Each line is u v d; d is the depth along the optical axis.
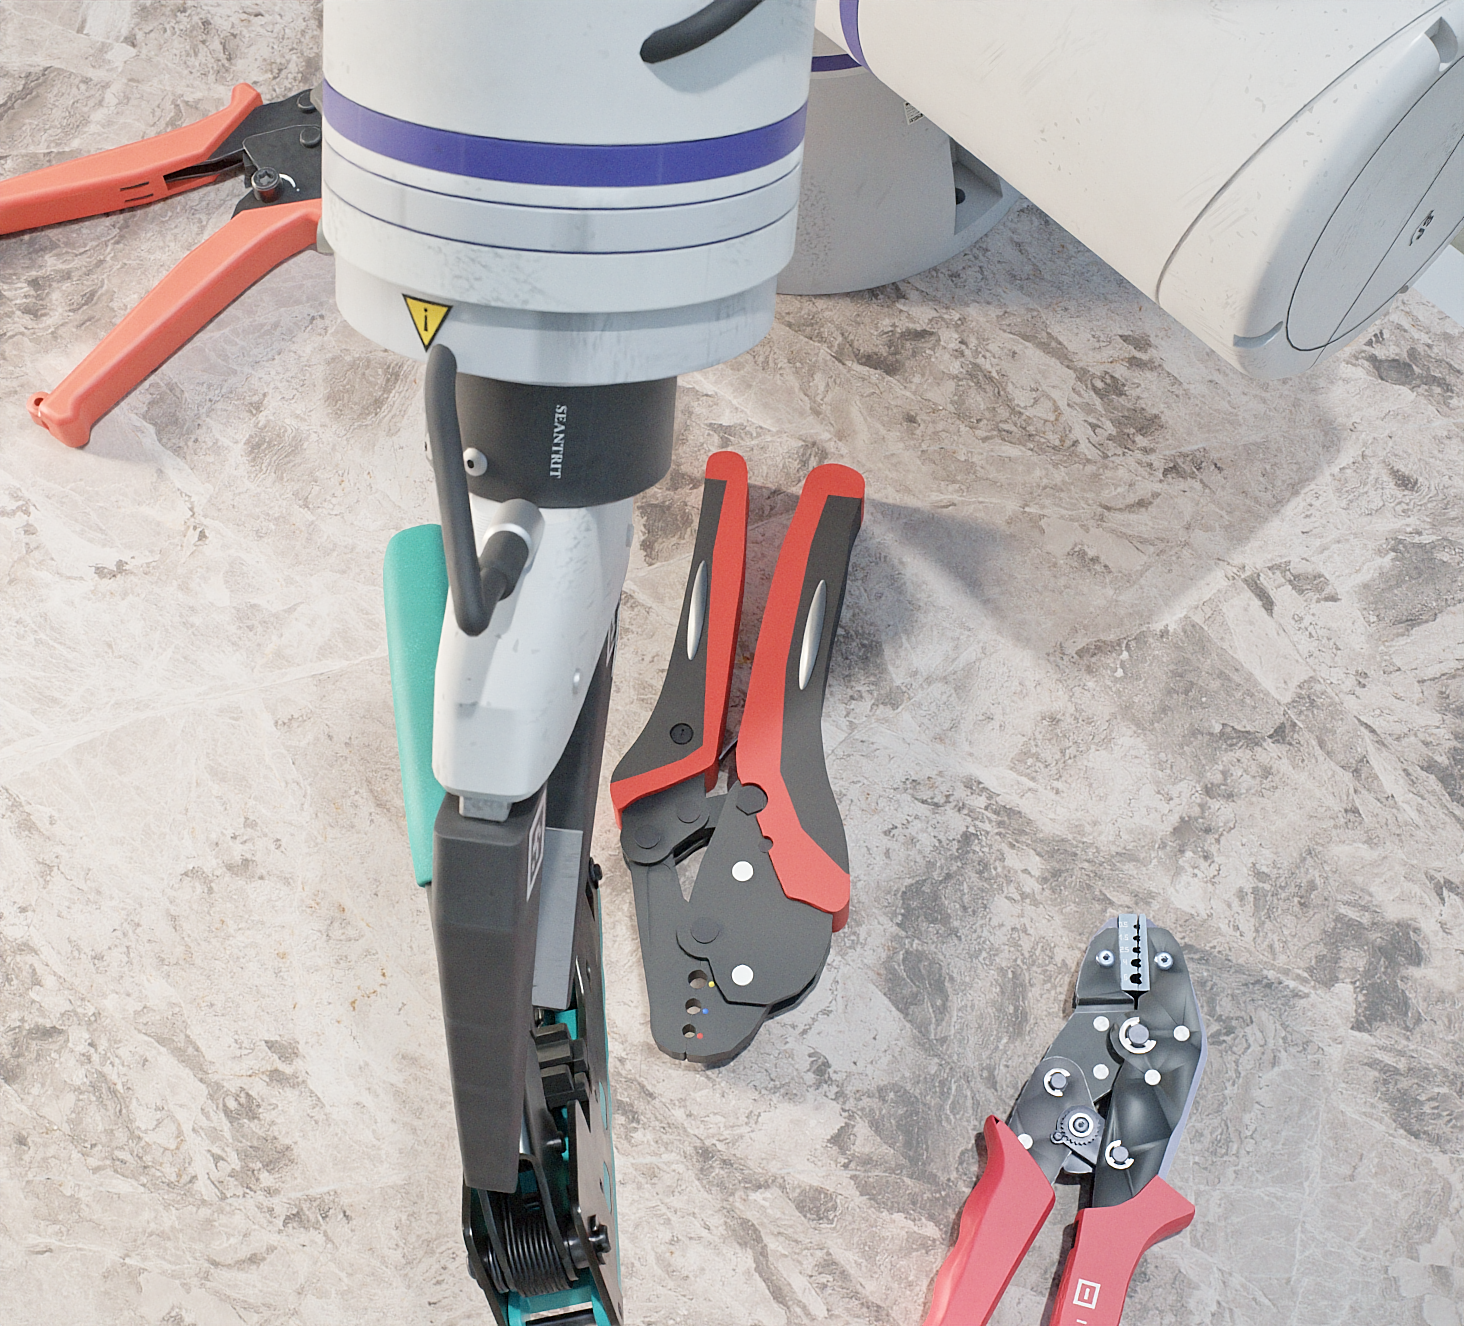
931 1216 0.748
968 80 0.699
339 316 0.930
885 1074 0.771
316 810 0.830
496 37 0.422
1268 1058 0.763
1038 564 0.856
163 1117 0.781
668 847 0.795
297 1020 0.794
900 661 0.842
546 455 0.485
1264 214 0.635
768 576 0.862
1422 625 0.833
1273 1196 0.742
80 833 0.832
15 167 0.980
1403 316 0.896
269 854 0.824
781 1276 0.742
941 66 0.705
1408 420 0.874
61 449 0.910
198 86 0.993
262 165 0.947
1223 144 0.637
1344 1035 0.765
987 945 0.790
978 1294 0.711
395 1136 0.773
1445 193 0.702
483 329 0.453
